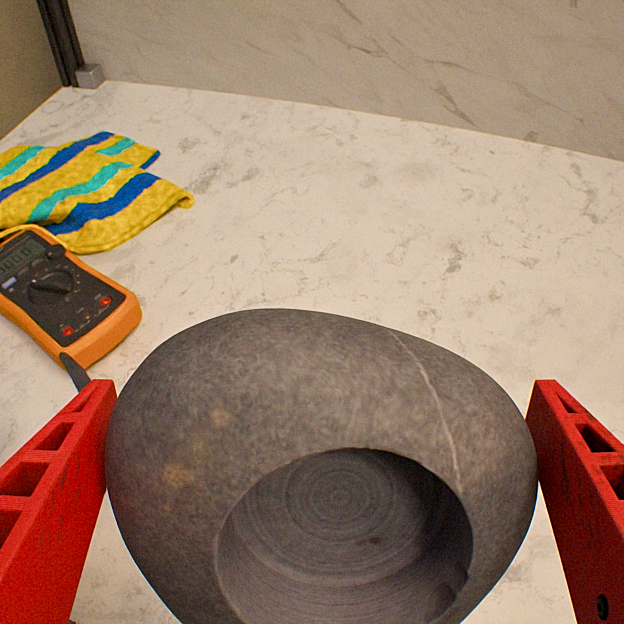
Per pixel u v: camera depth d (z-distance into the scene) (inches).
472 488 3.53
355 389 3.49
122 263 23.01
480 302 20.75
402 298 21.07
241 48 28.73
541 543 15.19
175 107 30.44
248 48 28.60
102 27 30.44
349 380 3.51
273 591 4.26
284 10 26.45
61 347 18.58
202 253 23.10
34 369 19.91
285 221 24.03
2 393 19.32
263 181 25.81
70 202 23.45
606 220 23.21
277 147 27.44
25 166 25.17
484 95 26.10
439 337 19.87
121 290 20.03
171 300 21.61
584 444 3.55
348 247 22.87
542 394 4.11
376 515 4.39
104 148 27.20
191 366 3.62
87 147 27.00
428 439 3.48
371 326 3.85
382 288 21.42
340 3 25.30
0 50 45.10
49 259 21.28
